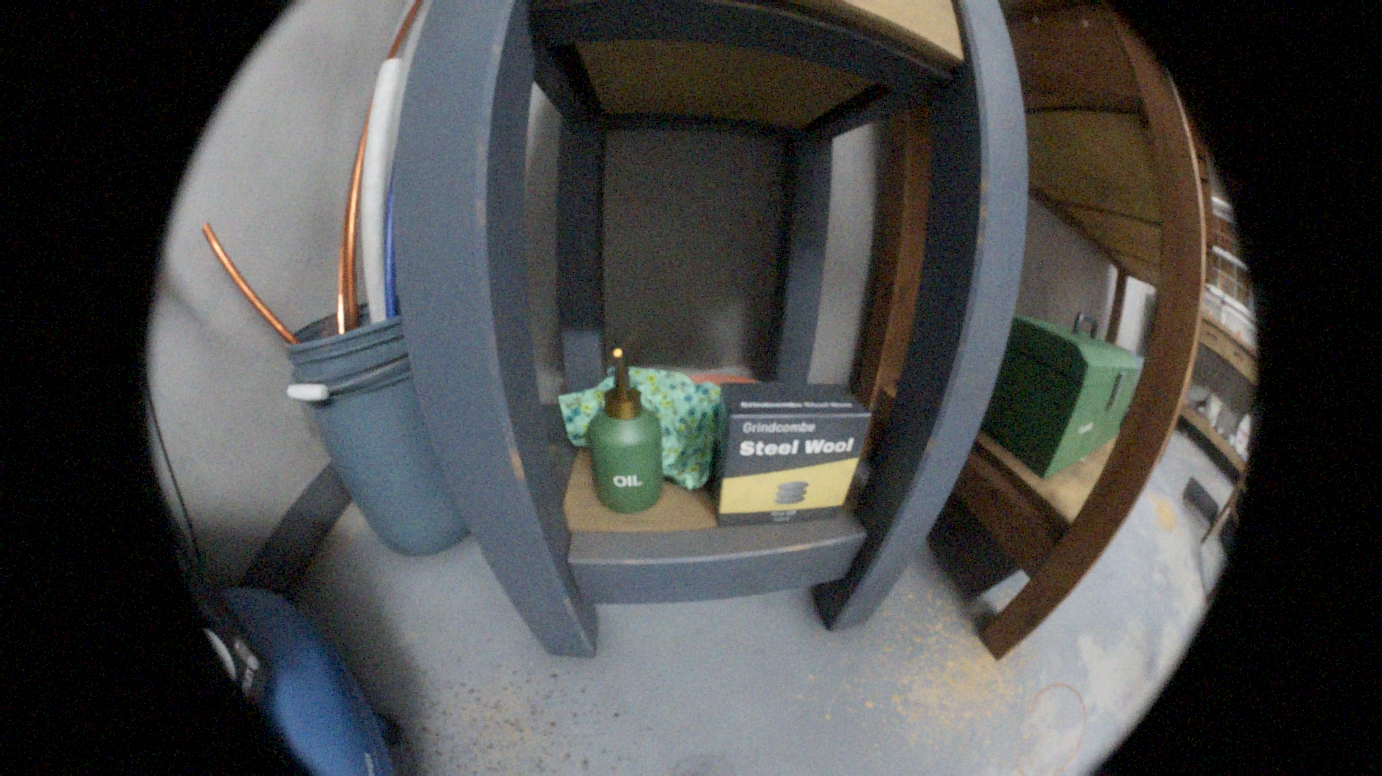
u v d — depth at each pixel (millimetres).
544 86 252
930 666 269
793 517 314
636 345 663
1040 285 733
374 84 301
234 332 146
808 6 117
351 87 239
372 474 303
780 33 148
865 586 303
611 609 380
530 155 489
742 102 337
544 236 555
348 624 212
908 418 257
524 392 204
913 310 583
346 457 279
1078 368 261
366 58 228
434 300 142
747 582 303
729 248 611
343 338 236
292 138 157
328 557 290
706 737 226
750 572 296
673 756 202
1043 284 733
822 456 286
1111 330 801
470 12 77
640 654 323
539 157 494
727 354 695
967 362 202
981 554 425
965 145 157
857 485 395
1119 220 320
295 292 288
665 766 190
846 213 605
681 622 371
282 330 209
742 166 551
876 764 164
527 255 564
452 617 307
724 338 680
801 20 128
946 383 213
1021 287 726
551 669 283
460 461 181
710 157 539
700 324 663
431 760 108
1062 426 286
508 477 190
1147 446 115
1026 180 149
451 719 174
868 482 312
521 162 165
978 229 167
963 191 172
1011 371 386
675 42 199
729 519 309
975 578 383
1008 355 391
